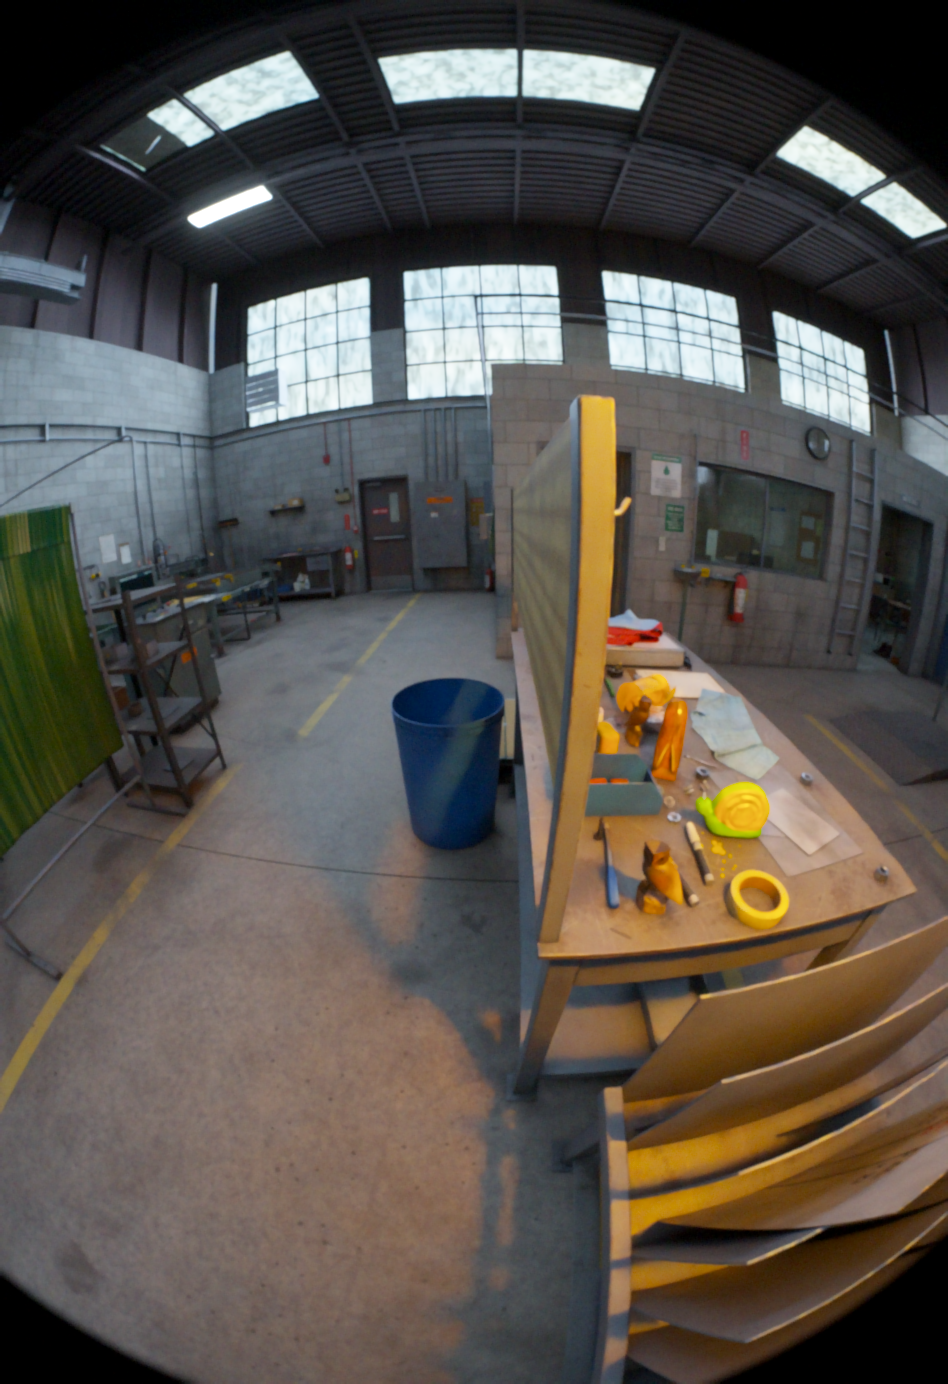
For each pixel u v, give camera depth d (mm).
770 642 3805
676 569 3459
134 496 5067
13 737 1201
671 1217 283
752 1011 339
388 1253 469
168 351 4911
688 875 610
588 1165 607
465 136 2213
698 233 3615
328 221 4122
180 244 3520
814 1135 313
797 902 510
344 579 7810
